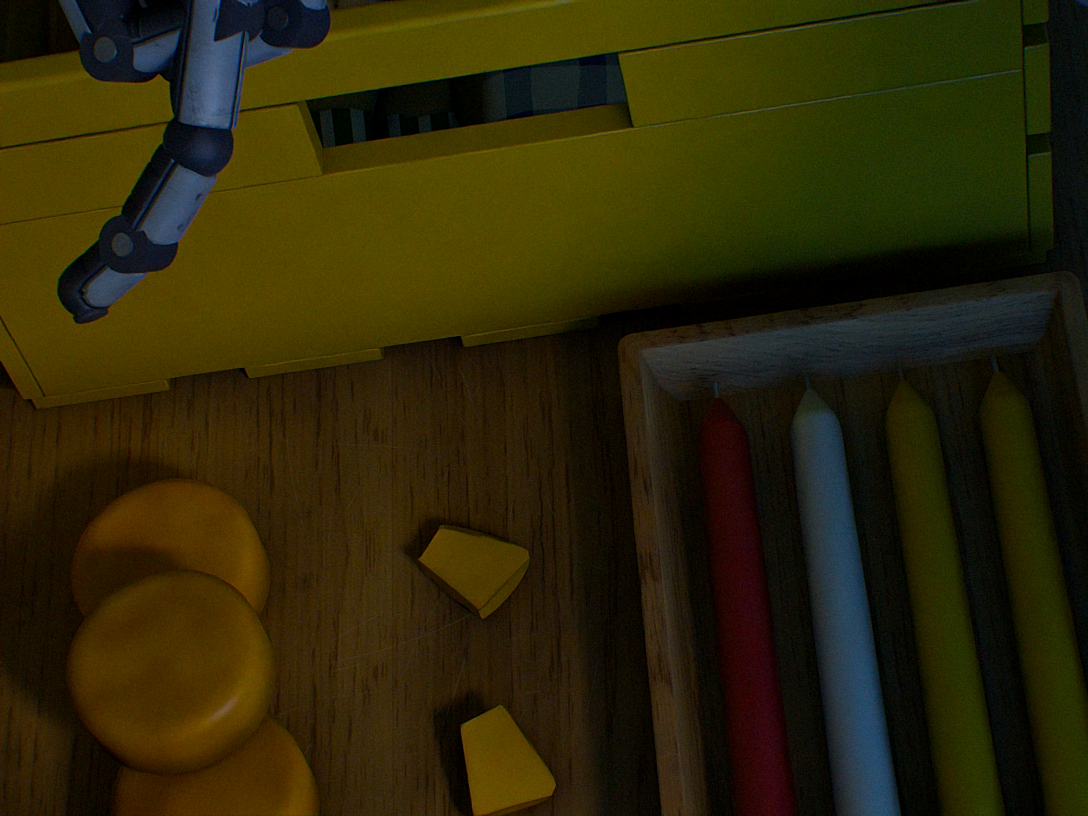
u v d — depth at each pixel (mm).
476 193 1025
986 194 1046
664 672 984
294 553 1069
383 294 1073
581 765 1004
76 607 1072
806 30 962
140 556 1046
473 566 1043
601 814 993
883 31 965
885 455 1042
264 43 811
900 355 1061
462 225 1040
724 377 1067
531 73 1123
